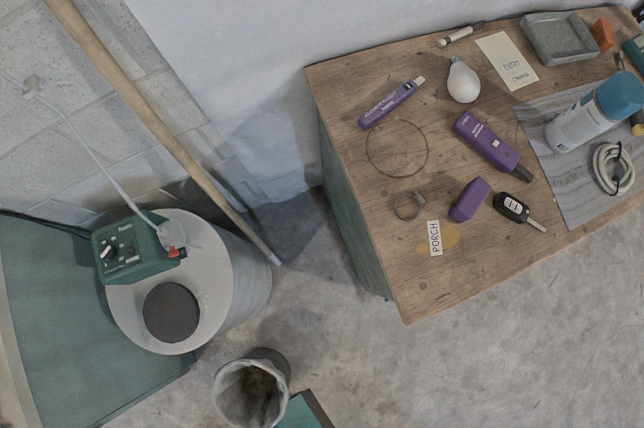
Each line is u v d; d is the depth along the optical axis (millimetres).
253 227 1378
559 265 1352
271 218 1385
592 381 1251
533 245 517
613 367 1260
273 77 584
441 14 552
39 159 494
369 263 831
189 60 455
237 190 1109
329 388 1264
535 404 1240
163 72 459
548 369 1268
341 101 559
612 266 1350
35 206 627
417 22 558
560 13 582
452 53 581
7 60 289
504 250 515
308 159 1053
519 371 1270
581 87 573
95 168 616
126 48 384
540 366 1272
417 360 1284
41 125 423
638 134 540
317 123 844
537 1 579
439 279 507
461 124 528
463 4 538
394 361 1284
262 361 1010
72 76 374
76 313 704
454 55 580
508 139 550
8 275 524
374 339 1300
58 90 381
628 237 1376
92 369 679
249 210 1390
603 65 589
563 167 540
